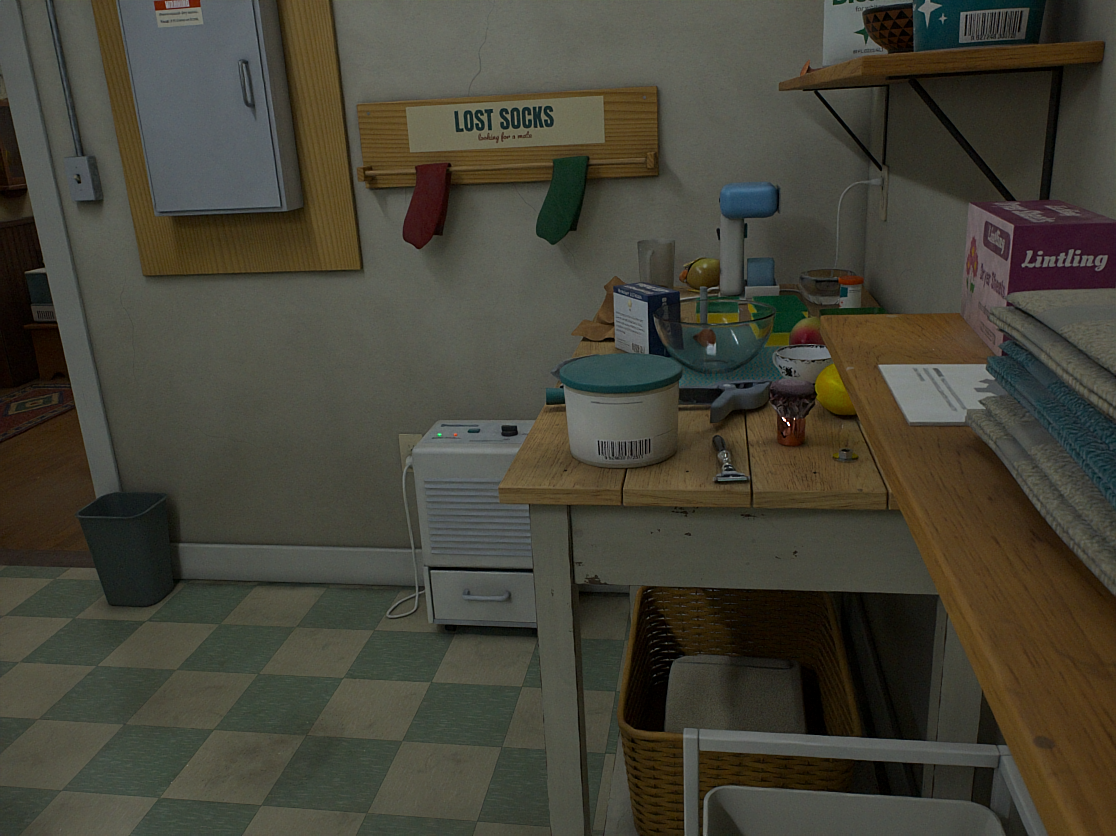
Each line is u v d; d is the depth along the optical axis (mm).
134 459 2846
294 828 1869
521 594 2444
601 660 2379
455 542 2428
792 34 2192
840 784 1385
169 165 2399
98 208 2609
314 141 2433
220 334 2670
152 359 2730
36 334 5387
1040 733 311
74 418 4692
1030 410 490
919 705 1694
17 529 3386
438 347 2576
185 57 2306
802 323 1531
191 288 2639
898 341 810
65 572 3029
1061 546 436
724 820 1110
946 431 591
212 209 2419
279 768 2046
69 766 2091
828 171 2273
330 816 1896
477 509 2388
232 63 2292
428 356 2589
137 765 2082
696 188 2335
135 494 2837
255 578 2890
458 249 2481
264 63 2286
